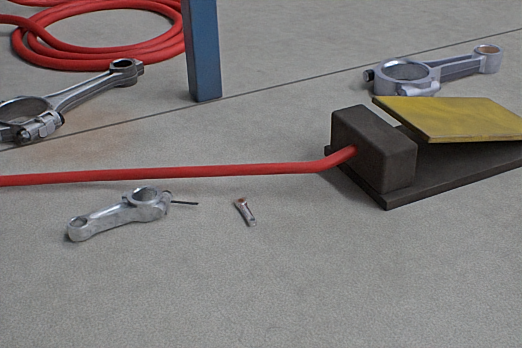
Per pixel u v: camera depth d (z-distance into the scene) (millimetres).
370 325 528
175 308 548
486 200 665
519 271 577
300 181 700
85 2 1154
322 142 766
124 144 771
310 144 763
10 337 526
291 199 673
